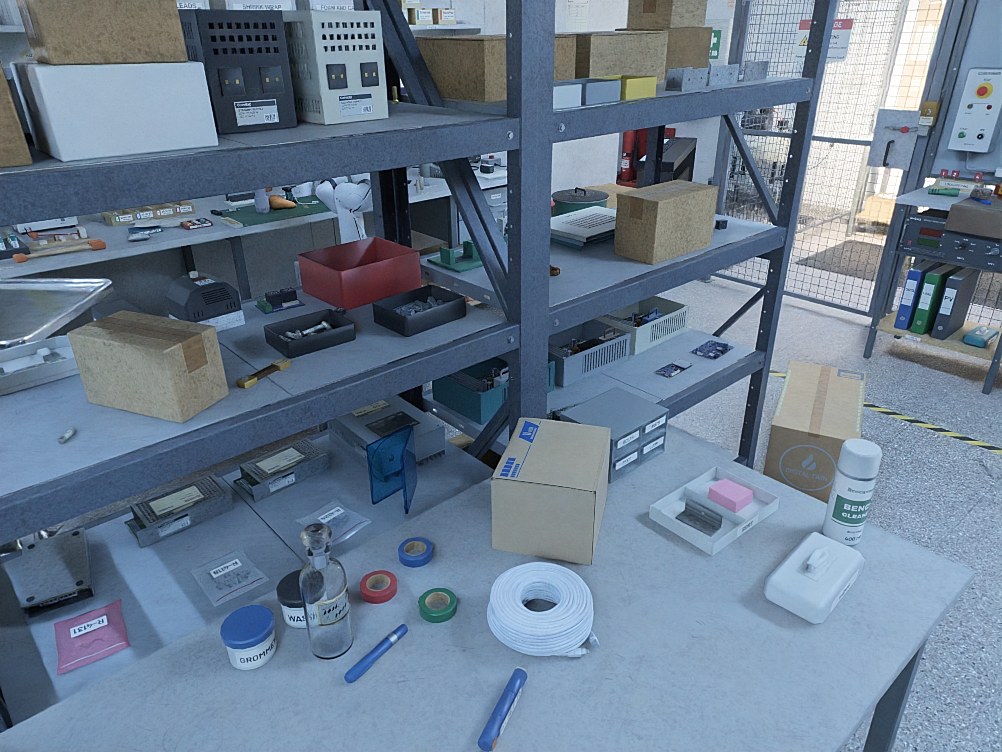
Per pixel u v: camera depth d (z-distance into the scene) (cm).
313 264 176.4
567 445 137.1
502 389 213.5
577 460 132.7
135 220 305.7
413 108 160.4
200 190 108.6
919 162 385.1
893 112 387.9
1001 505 274.4
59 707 106.5
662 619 119.7
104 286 223.5
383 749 99.2
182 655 114.3
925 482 287.7
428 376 151.7
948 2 357.1
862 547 135.6
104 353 125.0
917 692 200.0
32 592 146.2
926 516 268.5
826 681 108.8
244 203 339.8
